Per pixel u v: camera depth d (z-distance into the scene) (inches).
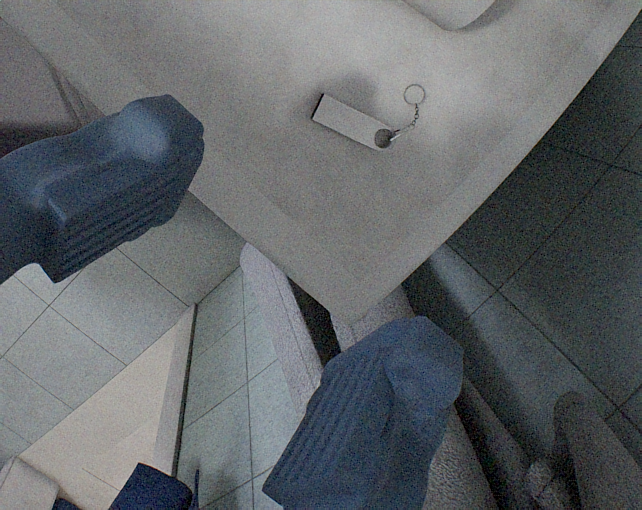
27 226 2.88
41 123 31.11
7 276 3.07
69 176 3.06
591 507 5.21
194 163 3.77
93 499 53.49
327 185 7.59
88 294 45.40
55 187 2.95
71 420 49.69
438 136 7.38
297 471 2.51
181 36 7.10
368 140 7.22
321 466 2.30
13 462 50.88
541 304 14.23
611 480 5.48
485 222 20.36
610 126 16.73
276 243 7.85
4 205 2.77
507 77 7.13
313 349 13.22
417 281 21.58
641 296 10.73
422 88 7.06
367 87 7.22
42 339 46.92
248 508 17.61
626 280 11.62
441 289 19.67
